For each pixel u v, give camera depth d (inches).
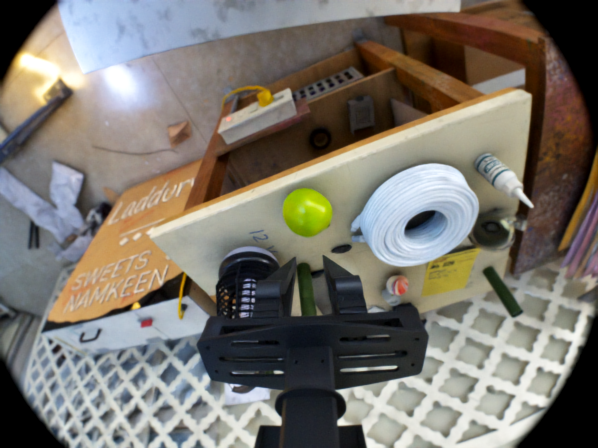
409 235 17.35
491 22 17.70
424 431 23.95
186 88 40.64
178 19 11.19
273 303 8.00
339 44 38.06
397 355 6.90
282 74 40.36
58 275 66.20
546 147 15.89
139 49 11.80
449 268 21.83
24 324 74.06
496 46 17.17
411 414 26.54
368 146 15.27
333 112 28.49
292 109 24.04
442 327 31.51
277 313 7.66
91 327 27.85
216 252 19.01
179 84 40.17
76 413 37.45
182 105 42.28
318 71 38.38
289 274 9.62
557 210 19.63
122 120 42.86
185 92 41.01
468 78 28.64
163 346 40.22
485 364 25.46
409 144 14.60
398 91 27.37
